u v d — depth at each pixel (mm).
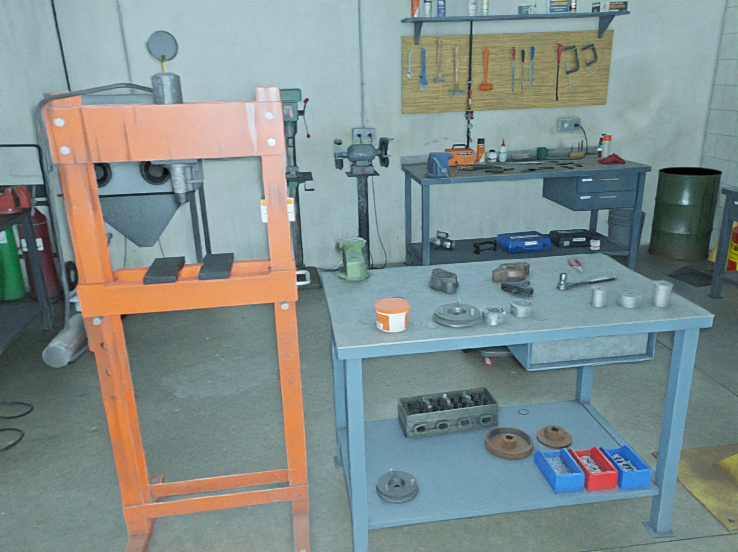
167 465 2764
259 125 1876
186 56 4749
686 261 5314
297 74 4905
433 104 5117
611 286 2257
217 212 5162
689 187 5126
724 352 3667
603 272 2409
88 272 1956
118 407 2118
